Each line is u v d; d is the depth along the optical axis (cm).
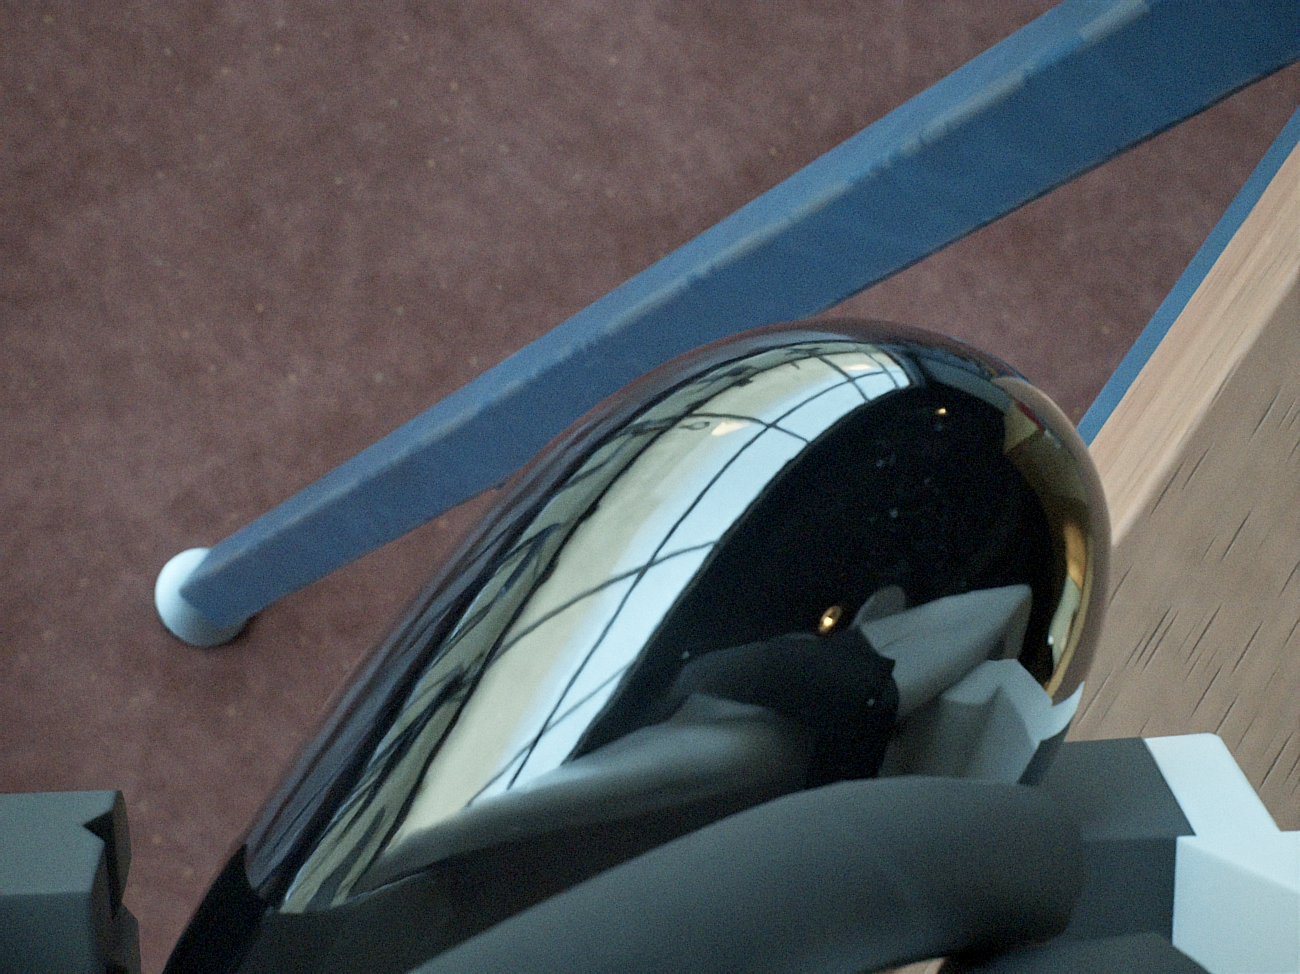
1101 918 16.9
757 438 15.3
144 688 136.3
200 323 140.7
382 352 144.1
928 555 15.1
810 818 12.6
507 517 15.9
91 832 17.4
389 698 16.0
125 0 142.3
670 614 15.2
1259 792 32.7
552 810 15.4
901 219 70.3
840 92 157.2
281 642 139.3
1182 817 17.0
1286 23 56.2
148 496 138.1
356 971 16.0
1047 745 16.0
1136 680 32.3
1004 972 13.4
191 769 136.5
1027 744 15.8
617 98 151.9
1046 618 15.5
